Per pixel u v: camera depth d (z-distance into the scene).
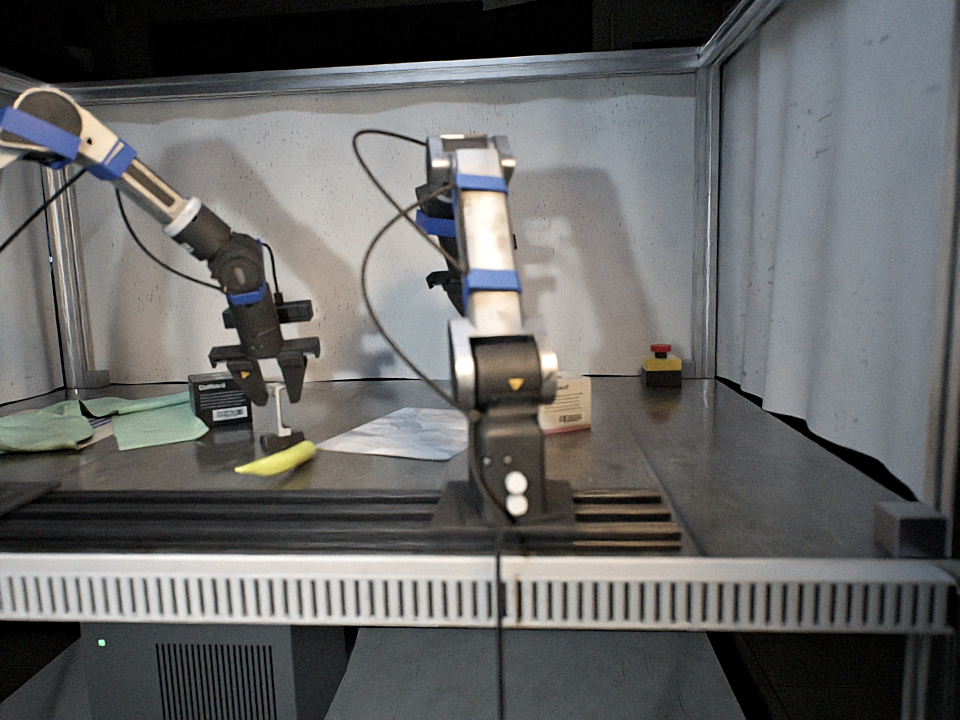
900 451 0.748
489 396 0.597
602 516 0.629
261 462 0.789
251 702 1.093
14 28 2.708
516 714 1.226
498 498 0.588
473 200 0.675
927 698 0.580
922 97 0.695
